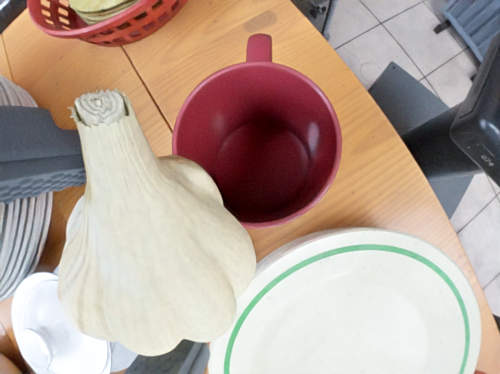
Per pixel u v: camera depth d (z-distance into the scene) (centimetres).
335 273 16.4
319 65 22.3
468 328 14.8
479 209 101.7
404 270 15.9
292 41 22.6
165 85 23.5
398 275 16.0
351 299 17.1
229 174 22.1
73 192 23.9
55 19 21.8
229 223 7.0
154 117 23.4
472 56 105.3
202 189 6.9
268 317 16.7
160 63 23.7
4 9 27.5
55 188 6.1
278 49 22.7
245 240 7.2
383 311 16.8
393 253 15.9
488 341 19.1
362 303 17.0
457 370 14.7
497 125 27.4
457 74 105.9
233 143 22.2
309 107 14.8
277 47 22.7
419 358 16.2
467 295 14.9
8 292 20.2
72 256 5.7
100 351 16.2
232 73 13.3
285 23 22.8
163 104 23.4
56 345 15.1
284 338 17.4
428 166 58.8
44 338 14.2
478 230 101.2
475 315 14.7
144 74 23.8
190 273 5.6
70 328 15.6
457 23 100.7
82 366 15.6
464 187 75.5
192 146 15.7
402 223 20.8
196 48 23.4
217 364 16.6
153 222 5.1
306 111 15.7
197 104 14.0
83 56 24.7
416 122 78.3
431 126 55.0
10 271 18.7
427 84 107.3
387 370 16.4
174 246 5.4
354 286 17.1
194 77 23.3
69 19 23.9
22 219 18.7
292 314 17.4
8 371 20.0
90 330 5.9
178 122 13.0
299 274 16.5
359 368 16.7
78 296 5.5
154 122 23.4
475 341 14.6
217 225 6.5
